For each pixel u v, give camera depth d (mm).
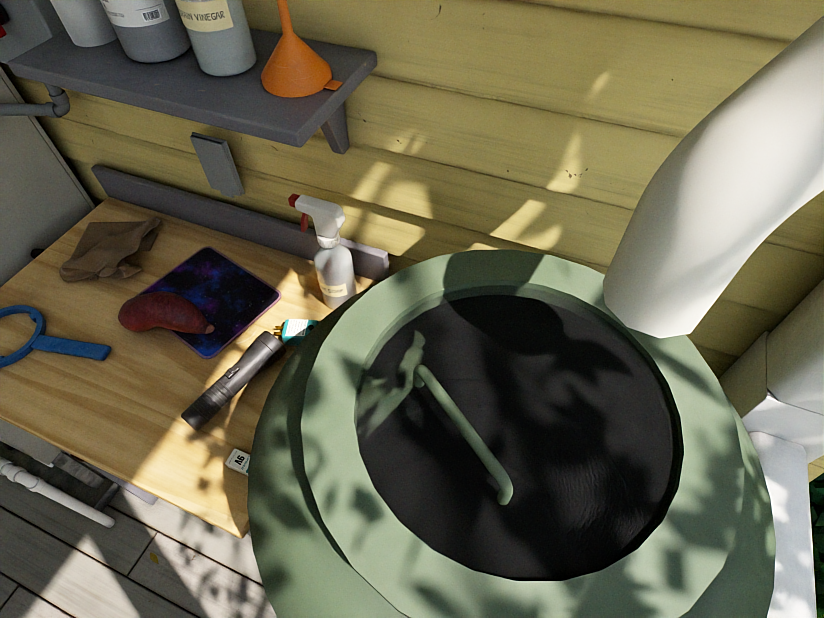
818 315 599
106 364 873
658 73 534
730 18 470
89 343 886
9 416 814
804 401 637
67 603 1401
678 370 445
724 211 258
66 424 804
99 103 958
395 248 924
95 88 605
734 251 272
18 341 906
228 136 882
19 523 1535
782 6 450
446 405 391
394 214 868
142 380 852
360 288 969
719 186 254
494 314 747
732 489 381
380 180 814
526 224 760
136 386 845
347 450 405
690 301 306
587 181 662
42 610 1392
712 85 522
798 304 654
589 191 670
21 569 1456
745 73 504
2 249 1058
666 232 282
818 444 687
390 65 648
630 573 347
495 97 622
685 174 266
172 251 1040
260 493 461
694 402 426
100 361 877
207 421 786
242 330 908
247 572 1441
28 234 1099
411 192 805
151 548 1485
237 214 994
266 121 543
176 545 1489
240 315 930
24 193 1065
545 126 634
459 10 570
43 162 1082
